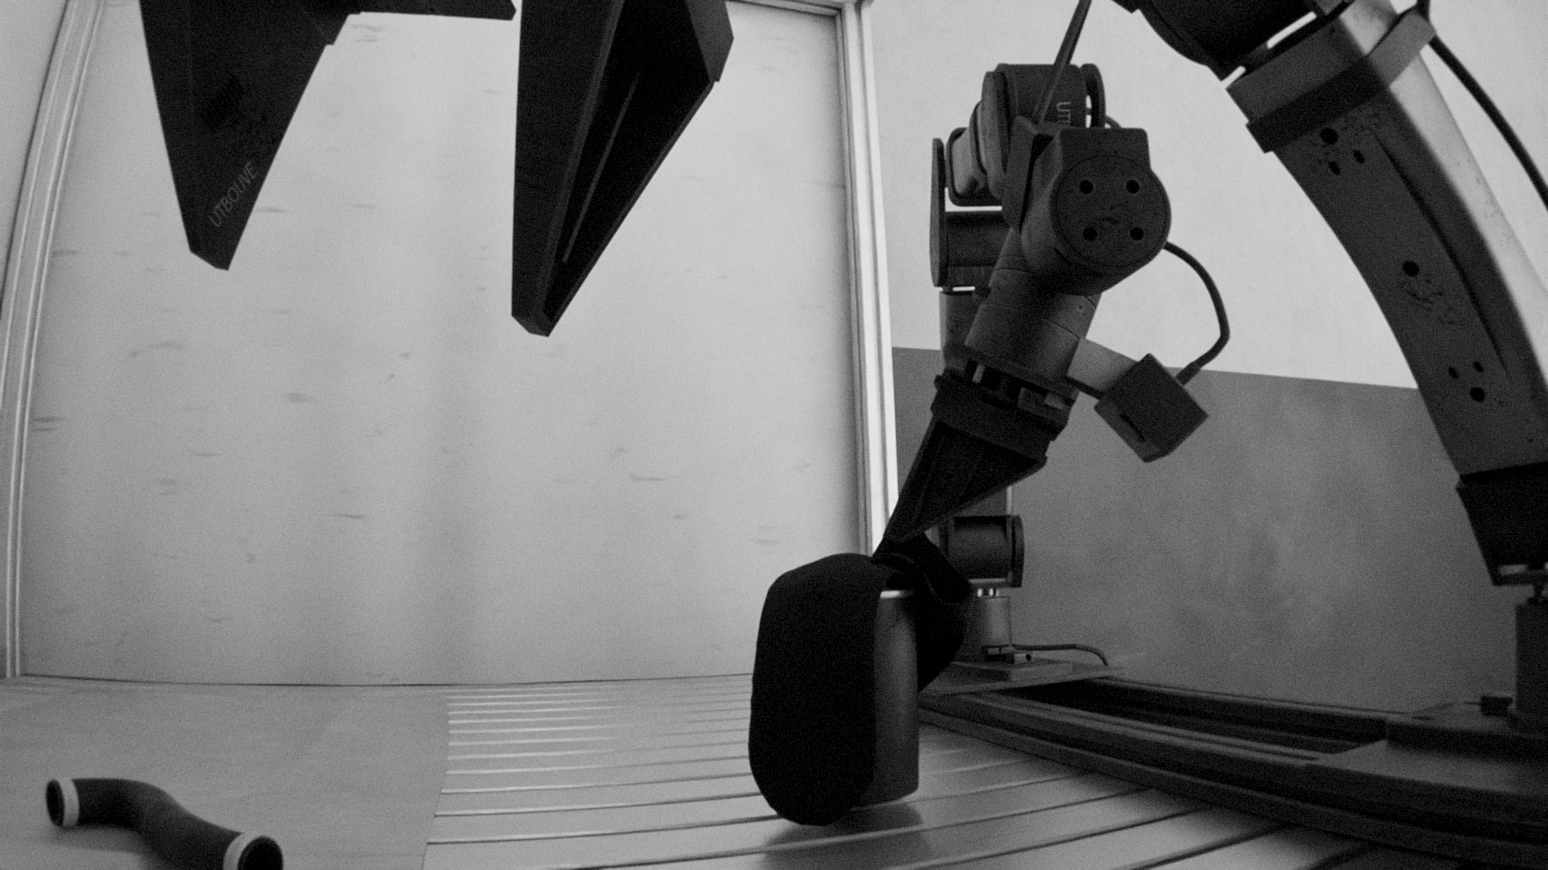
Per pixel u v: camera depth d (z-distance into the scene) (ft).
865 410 3.908
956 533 2.572
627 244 3.843
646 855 1.328
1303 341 6.779
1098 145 1.318
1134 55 6.681
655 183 3.918
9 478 2.816
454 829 1.440
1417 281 0.975
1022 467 1.605
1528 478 0.967
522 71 0.566
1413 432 7.113
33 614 2.926
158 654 3.023
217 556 3.156
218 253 0.721
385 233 3.539
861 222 4.026
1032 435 1.537
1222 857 1.146
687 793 1.720
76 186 3.180
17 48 2.777
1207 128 6.809
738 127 4.093
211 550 3.151
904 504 1.651
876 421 3.896
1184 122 6.731
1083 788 1.616
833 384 4.045
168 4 0.617
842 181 4.210
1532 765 0.932
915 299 5.693
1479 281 0.914
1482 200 0.903
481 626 3.408
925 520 1.638
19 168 2.949
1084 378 1.565
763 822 1.507
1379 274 1.016
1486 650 7.126
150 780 1.578
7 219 2.900
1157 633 5.892
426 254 3.602
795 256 4.081
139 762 1.720
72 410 3.077
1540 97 9.322
